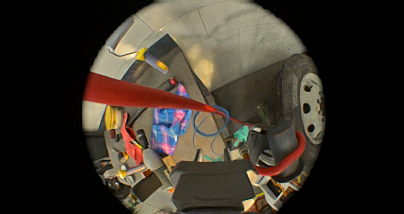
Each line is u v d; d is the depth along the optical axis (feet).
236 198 0.174
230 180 0.257
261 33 1.284
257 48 1.890
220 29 1.122
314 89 0.718
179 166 0.337
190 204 0.167
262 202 2.641
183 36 1.073
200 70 2.216
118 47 0.612
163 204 4.393
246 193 0.186
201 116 0.910
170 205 4.209
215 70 2.477
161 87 0.925
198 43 1.338
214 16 0.821
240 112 3.580
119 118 1.234
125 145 1.262
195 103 0.441
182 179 0.273
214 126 0.870
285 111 0.977
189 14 0.700
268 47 1.884
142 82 1.212
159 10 0.476
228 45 1.605
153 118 1.060
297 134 0.357
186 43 1.243
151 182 0.632
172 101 0.272
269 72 3.267
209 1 0.530
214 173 0.296
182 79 0.998
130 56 0.896
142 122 1.141
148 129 1.097
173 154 0.970
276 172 0.290
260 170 0.384
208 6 0.618
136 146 1.103
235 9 0.689
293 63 0.896
